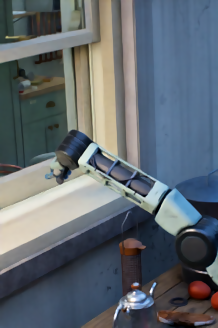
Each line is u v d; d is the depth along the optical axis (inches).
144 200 81.84
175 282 107.40
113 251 103.94
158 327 95.51
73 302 98.60
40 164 99.41
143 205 82.95
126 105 104.04
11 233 89.04
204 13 113.16
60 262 92.08
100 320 97.90
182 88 111.45
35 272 88.70
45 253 89.61
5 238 87.79
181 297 102.36
